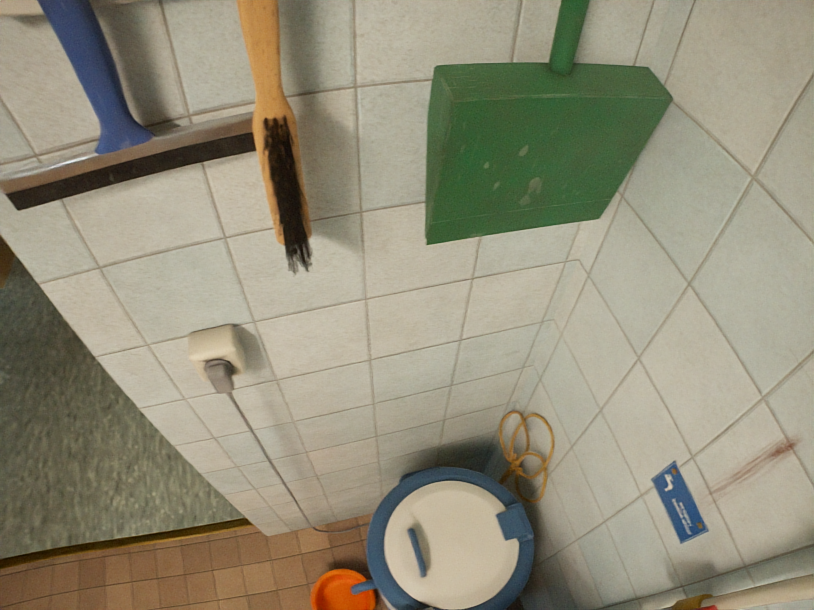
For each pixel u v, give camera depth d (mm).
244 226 498
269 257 545
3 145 327
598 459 780
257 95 335
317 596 1294
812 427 359
